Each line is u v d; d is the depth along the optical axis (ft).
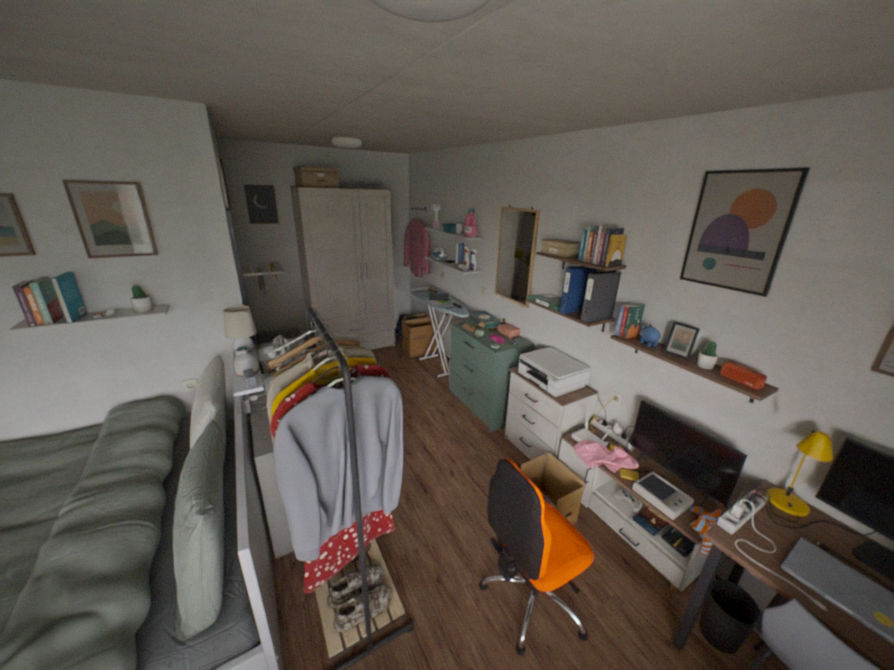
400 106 6.184
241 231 13.303
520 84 4.624
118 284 6.749
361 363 4.921
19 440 6.745
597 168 7.711
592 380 8.719
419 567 6.752
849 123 4.532
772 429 5.727
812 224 4.965
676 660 5.542
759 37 3.017
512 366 10.107
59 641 3.526
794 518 5.181
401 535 7.356
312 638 5.643
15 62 4.494
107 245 6.458
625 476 6.948
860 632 3.837
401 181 15.739
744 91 4.563
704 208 6.026
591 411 8.692
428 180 14.324
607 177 7.540
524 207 9.832
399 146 12.606
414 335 14.691
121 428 6.580
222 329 7.885
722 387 6.260
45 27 3.369
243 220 13.224
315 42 3.486
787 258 5.248
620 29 2.966
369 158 14.760
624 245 7.317
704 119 5.876
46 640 3.503
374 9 2.783
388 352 15.354
